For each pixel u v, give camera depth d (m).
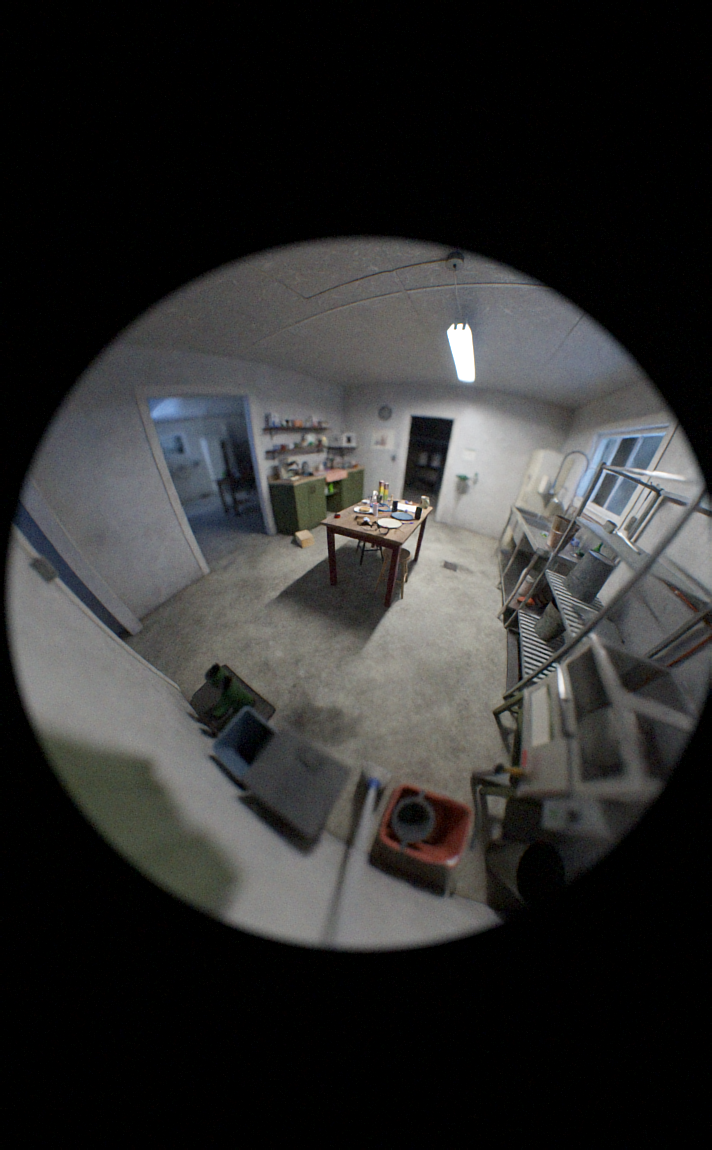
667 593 0.534
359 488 4.104
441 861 0.468
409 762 0.992
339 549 2.843
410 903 0.328
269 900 0.184
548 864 0.381
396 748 1.060
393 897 0.343
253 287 0.533
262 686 1.319
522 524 1.823
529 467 2.400
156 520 1.535
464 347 1.040
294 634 1.704
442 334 1.061
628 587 0.504
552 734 0.588
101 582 1.099
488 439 2.590
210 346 1.038
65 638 0.339
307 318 0.924
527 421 2.115
